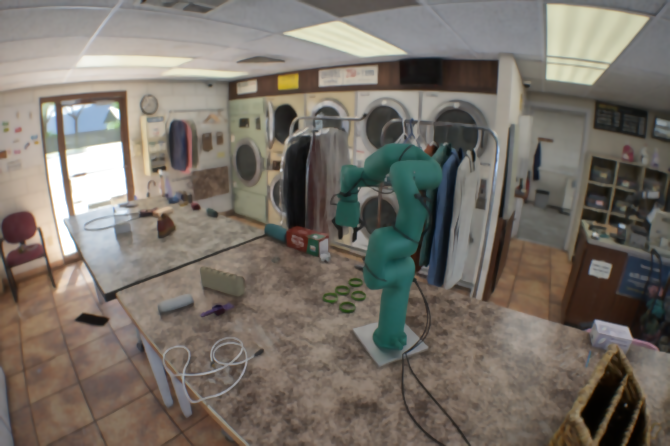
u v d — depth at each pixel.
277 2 1.505
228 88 4.917
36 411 1.325
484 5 1.328
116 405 1.593
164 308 1.160
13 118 2.411
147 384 1.821
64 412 1.410
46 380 1.598
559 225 5.362
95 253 1.651
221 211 5.341
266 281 1.482
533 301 2.899
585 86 2.776
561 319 2.538
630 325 1.948
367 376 0.921
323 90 3.747
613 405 0.483
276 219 4.835
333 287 1.448
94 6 1.126
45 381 1.586
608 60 1.648
